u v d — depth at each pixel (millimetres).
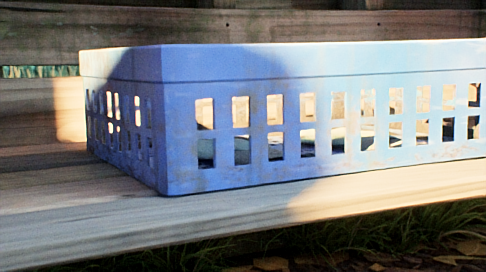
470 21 1212
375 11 1115
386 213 1127
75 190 497
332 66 510
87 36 898
